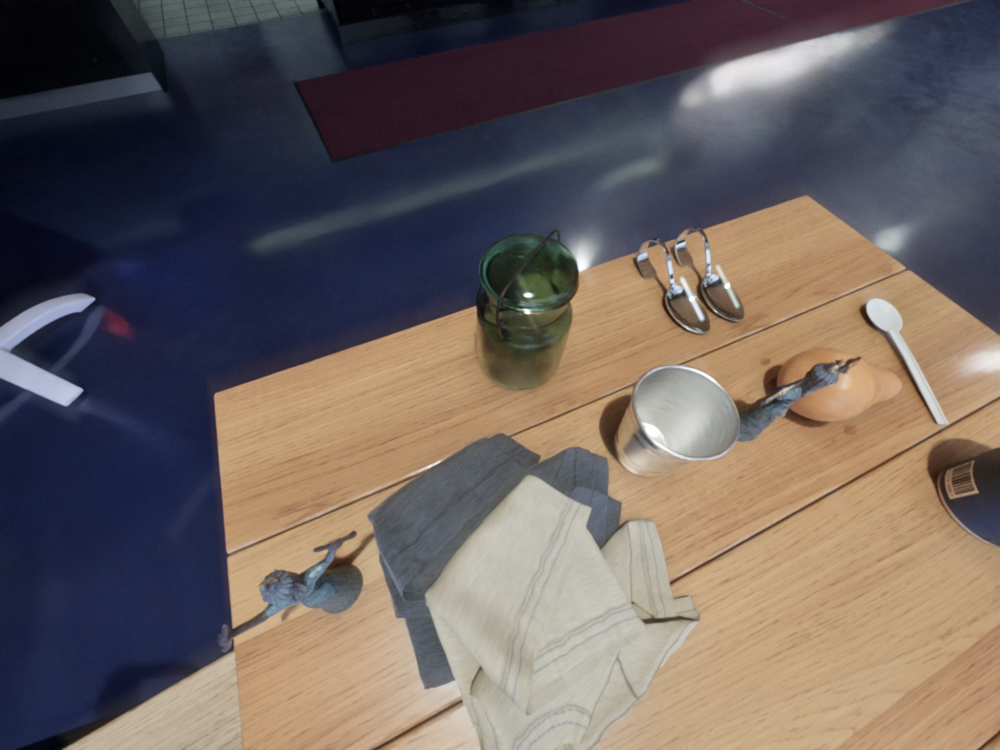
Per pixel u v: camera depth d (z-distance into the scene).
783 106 2.129
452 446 0.348
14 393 1.203
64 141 1.927
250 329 1.333
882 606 0.286
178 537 0.992
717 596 0.289
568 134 1.976
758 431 0.337
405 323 1.349
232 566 0.298
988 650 0.273
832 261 0.471
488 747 0.224
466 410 0.367
